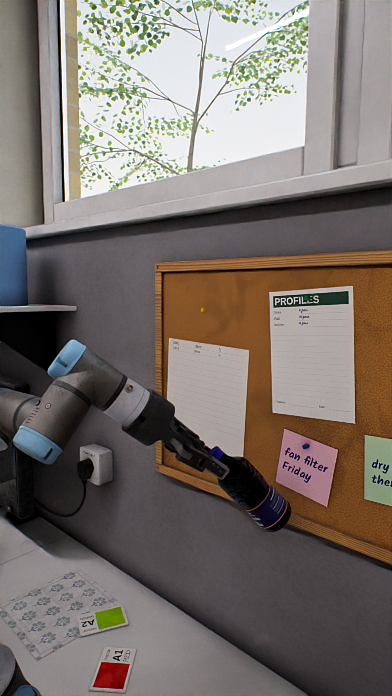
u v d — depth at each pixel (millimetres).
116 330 1111
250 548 881
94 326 1172
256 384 825
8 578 1121
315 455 752
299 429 772
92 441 1221
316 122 867
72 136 1653
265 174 953
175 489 1013
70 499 1323
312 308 737
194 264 895
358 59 824
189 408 944
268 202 774
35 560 1196
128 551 1151
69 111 1636
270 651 868
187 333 932
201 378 915
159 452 1012
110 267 1106
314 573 789
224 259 844
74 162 1668
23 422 606
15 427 621
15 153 1509
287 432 786
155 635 938
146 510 1089
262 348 810
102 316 1145
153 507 1070
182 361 948
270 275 786
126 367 1096
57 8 1468
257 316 811
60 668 854
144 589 1083
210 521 948
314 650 802
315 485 757
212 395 898
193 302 914
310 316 740
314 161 876
